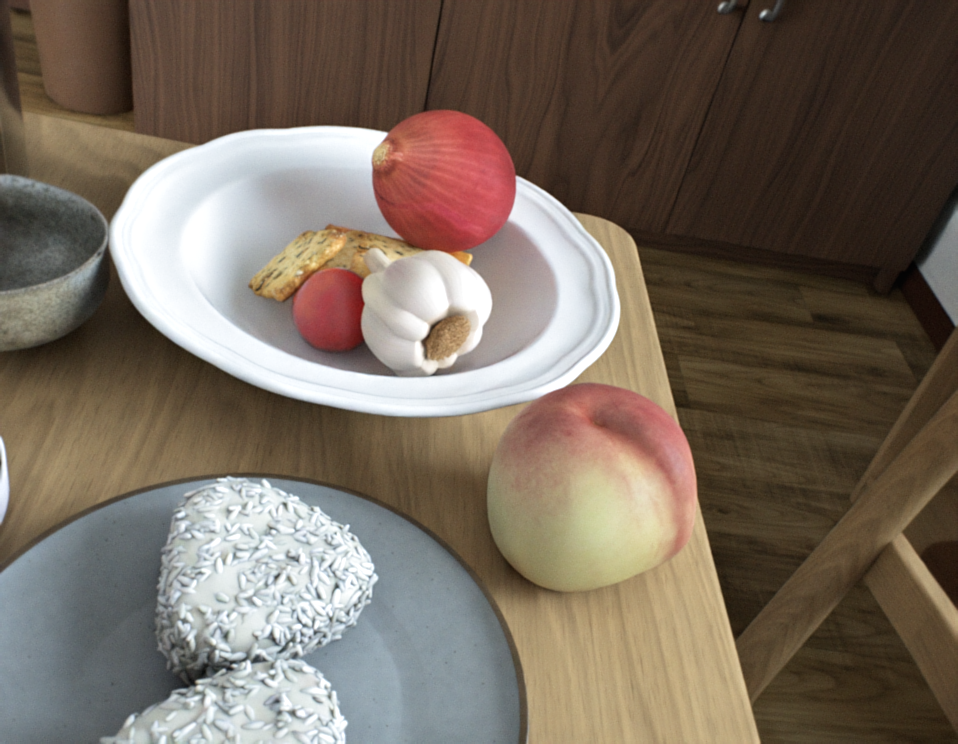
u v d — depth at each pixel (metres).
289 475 0.399
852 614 1.402
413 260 0.437
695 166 1.897
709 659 0.397
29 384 0.440
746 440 1.650
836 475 1.627
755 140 1.867
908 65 1.786
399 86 1.792
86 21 1.912
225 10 1.710
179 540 0.340
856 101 1.825
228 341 0.421
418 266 0.433
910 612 0.622
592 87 1.797
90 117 2.023
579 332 0.476
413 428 0.465
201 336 0.413
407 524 0.392
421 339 0.434
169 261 0.457
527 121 1.835
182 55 1.757
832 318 2.001
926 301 2.041
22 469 0.403
